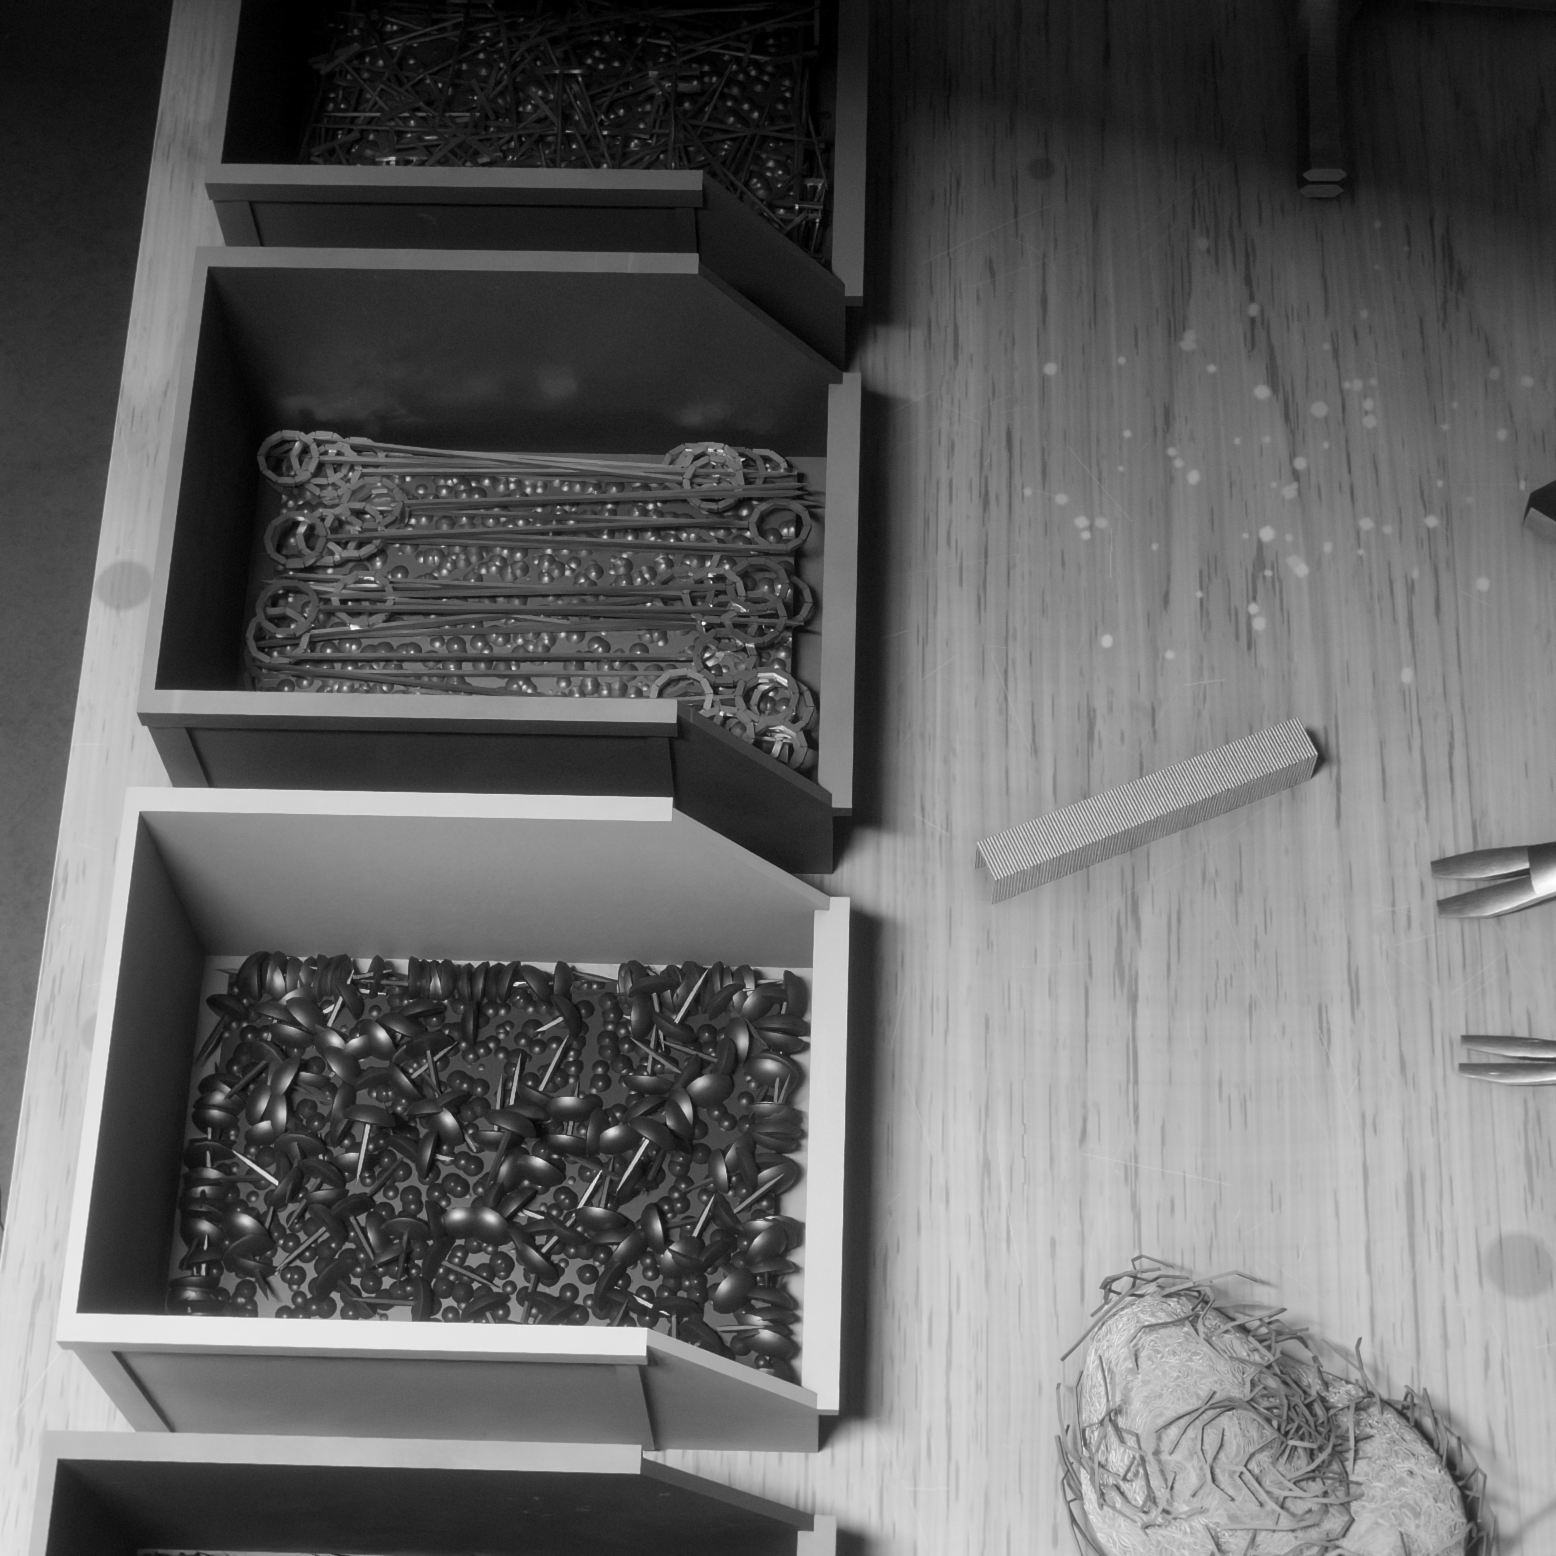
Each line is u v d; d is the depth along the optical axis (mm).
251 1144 660
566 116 766
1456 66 784
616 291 679
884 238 766
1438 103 780
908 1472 639
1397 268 759
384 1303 641
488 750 646
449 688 697
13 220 1819
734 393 714
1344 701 711
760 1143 657
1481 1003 680
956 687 714
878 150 777
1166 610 721
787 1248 654
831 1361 615
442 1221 646
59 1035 683
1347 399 744
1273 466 737
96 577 730
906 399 747
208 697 632
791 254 705
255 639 711
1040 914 690
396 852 636
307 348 703
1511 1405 643
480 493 724
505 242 704
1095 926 689
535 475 726
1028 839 684
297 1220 651
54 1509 567
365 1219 647
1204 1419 605
